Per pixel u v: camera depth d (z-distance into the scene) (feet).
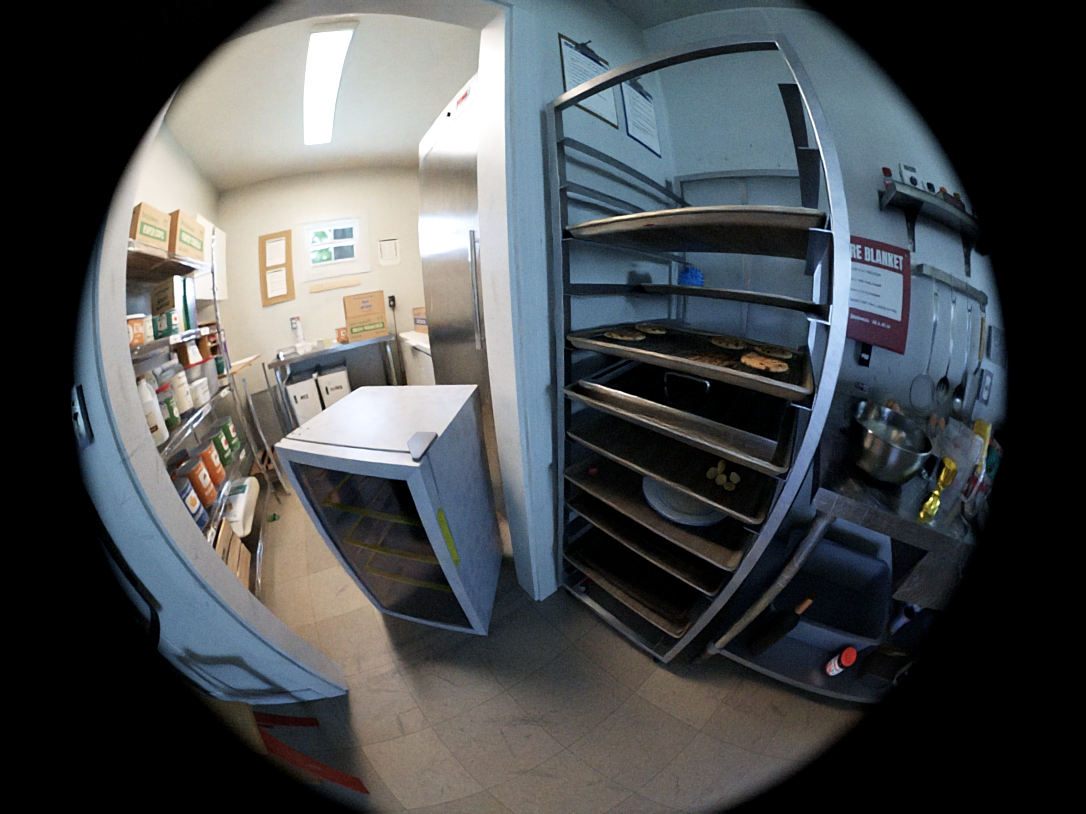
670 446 1.985
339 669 1.606
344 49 1.309
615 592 2.172
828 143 0.399
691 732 1.001
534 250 1.786
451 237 3.009
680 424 1.417
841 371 1.900
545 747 1.152
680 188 2.592
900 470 0.553
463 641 2.461
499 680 1.985
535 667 2.164
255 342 5.563
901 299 1.001
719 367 1.135
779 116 1.380
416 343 5.855
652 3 1.049
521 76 1.250
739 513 1.159
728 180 2.301
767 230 0.874
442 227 3.157
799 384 1.072
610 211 2.228
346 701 1.234
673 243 1.639
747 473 1.551
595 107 1.762
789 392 0.905
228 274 4.394
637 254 2.621
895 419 0.835
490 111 1.449
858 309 1.462
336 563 3.283
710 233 1.180
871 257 1.177
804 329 2.184
